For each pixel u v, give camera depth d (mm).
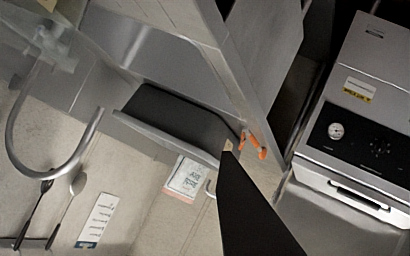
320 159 1837
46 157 1573
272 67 1237
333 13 1986
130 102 1577
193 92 1453
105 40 1379
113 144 1980
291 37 1297
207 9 702
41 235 1738
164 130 1512
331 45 2313
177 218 2643
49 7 650
